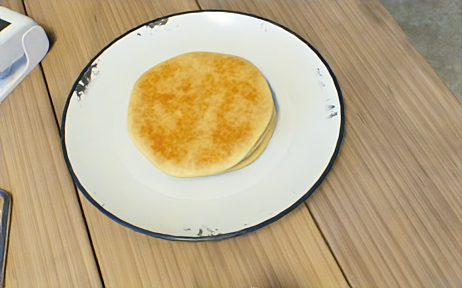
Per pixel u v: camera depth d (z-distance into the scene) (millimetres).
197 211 405
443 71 1442
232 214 399
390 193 414
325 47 495
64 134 437
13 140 458
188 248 399
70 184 433
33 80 492
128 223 392
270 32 489
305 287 379
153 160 413
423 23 1537
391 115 452
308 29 508
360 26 507
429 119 448
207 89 439
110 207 402
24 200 427
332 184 421
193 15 503
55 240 407
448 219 401
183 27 500
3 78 487
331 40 500
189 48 496
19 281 392
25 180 436
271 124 432
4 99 482
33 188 432
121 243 403
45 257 401
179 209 407
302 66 470
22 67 496
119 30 520
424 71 475
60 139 458
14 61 476
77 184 412
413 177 421
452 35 1508
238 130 416
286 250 394
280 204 398
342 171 426
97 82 471
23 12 540
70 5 541
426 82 469
